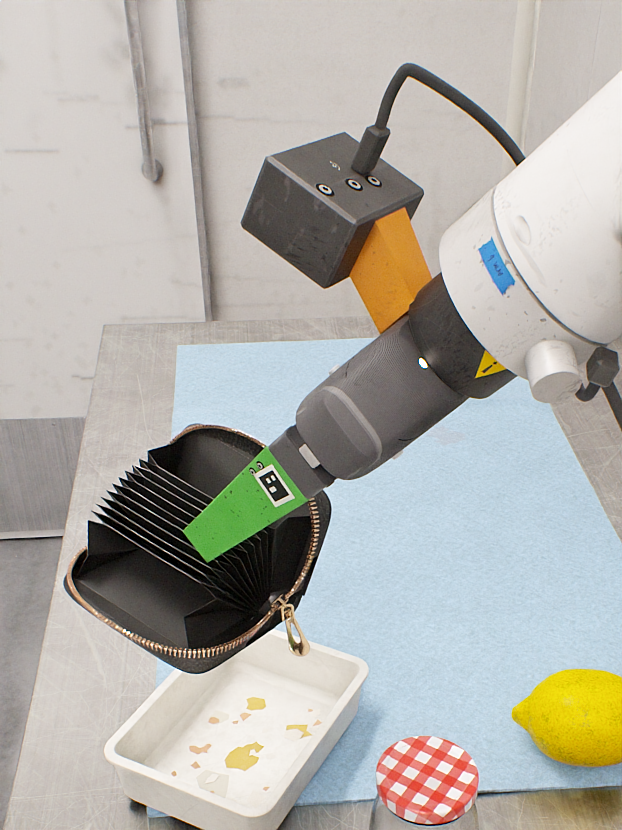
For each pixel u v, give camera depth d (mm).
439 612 982
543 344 408
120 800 816
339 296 2392
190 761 836
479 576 1028
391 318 458
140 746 819
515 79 2161
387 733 863
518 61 2142
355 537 1079
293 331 1471
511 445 1221
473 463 1191
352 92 2149
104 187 2155
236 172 2218
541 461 1193
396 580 1023
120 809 809
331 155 454
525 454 1206
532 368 409
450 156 2236
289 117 2166
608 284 387
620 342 1434
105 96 2060
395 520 1103
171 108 2080
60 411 2433
